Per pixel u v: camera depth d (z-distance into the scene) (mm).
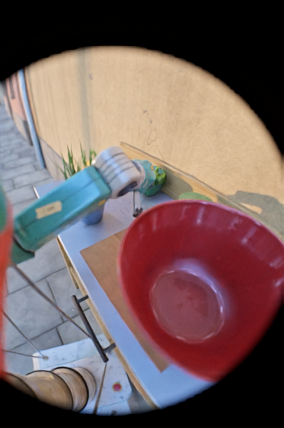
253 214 358
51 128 1605
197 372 143
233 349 208
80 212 251
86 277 358
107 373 677
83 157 330
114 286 339
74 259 391
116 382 649
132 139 648
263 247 256
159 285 334
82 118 941
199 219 318
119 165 247
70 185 247
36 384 224
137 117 572
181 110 419
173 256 356
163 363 242
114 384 643
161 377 230
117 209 525
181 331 272
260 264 260
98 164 255
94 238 438
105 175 254
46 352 815
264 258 254
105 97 675
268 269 244
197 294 319
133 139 643
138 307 259
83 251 402
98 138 877
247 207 375
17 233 236
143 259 316
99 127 822
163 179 505
